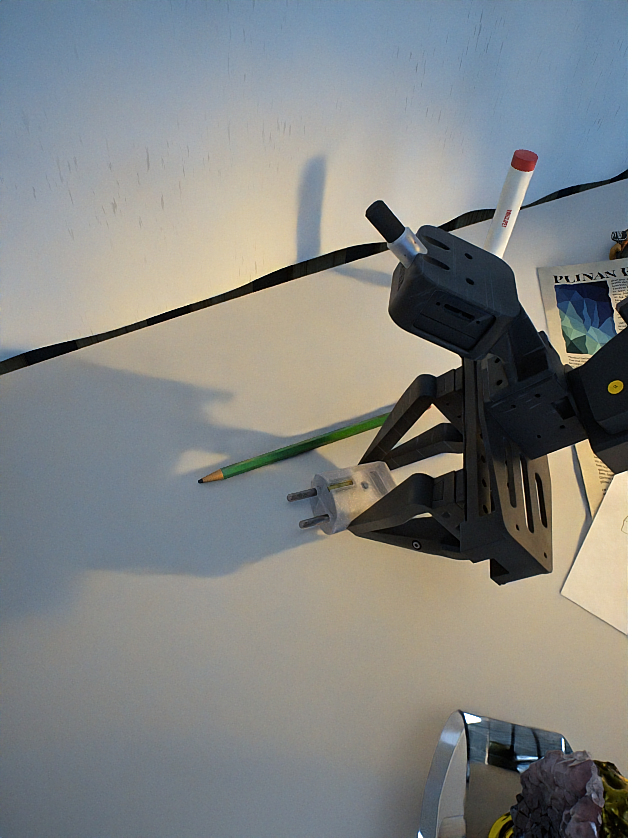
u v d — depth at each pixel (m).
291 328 0.460
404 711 0.284
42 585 0.315
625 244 0.526
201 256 0.443
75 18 0.287
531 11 0.444
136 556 0.329
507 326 0.218
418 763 0.269
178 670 0.291
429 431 0.351
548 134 0.541
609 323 0.472
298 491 0.363
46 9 0.277
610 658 0.304
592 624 0.316
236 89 0.365
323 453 0.383
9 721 0.270
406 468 0.378
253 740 0.272
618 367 0.229
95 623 0.303
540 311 0.490
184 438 0.385
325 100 0.411
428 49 0.413
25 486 0.355
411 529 0.306
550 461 0.388
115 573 0.322
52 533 0.336
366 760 0.269
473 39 0.427
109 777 0.258
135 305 0.443
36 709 0.275
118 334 0.545
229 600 0.316
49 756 0.262
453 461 0.384
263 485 0.365
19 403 0.397
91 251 0.390
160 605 0.312
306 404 0.409
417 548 0.302
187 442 0.383
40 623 0.302
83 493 0.354
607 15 0.473
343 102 0.420
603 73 0.528
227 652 0.298
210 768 0.263
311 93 0.401
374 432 0.396
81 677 0.286
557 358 0.259
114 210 0.377
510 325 0.219
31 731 0.268
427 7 0.389
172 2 0.307
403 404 0.334
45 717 0.273
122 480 0.361
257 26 0.346
